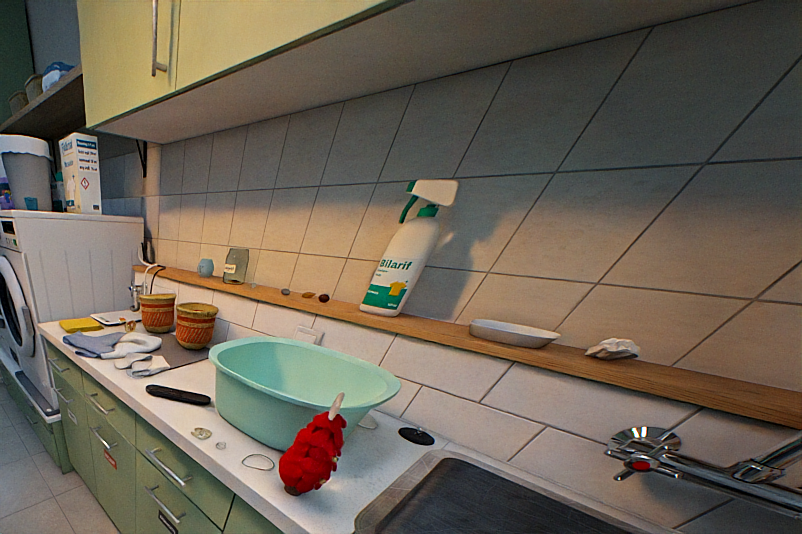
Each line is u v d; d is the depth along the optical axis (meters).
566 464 0.522
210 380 0.844
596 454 0.493
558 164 0.498
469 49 0.478
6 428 2.177
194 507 0.729
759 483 0.367
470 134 0.559
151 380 0.829
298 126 0.771
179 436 0.629
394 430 0.666
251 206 0.943
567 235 0.513
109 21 0.764
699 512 0.436
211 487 0.639
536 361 0.503
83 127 1.503
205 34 0.587
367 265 0.754
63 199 1.394
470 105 0.548
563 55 0.464
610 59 0.437
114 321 1.240
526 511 0.536
